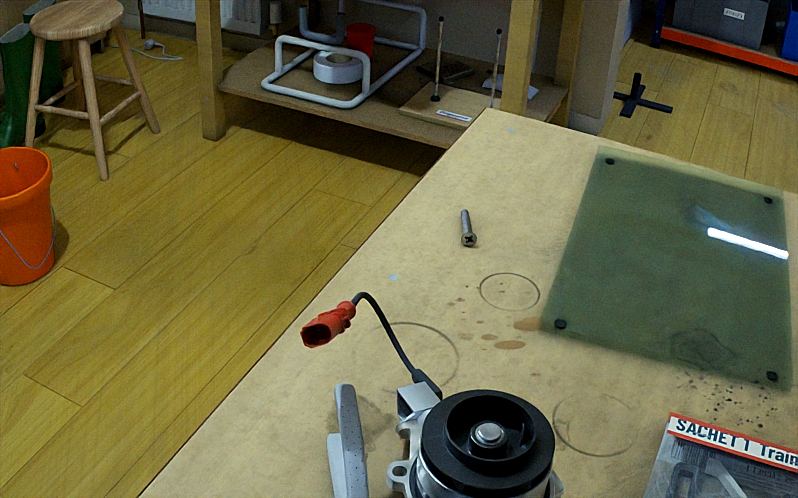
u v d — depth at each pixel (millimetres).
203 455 511
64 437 1583
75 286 1980
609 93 2763
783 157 2749
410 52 2771
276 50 2506
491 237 725
